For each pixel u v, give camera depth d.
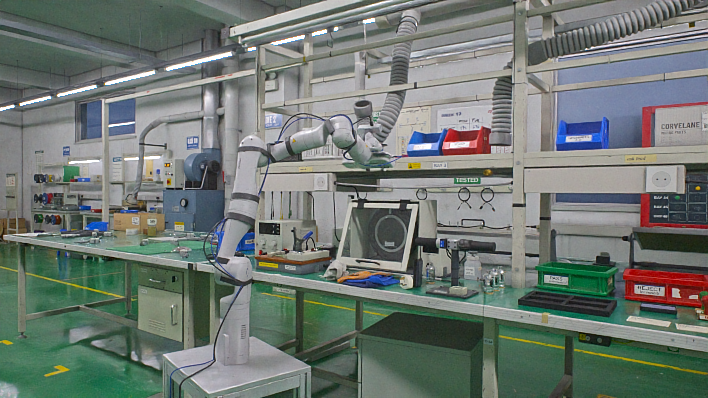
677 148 1.513
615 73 4.115
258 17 5.729
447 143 2.006
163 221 4.271
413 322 2.073
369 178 2.441
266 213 6.084
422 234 2.052
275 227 2.442
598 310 1.399
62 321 4.213
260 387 1.375
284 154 1.656
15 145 10.891
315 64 5.940
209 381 1.356
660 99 3.929
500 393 2.767
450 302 1.582
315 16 2.113
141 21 6.484
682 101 3.843
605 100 4.162
